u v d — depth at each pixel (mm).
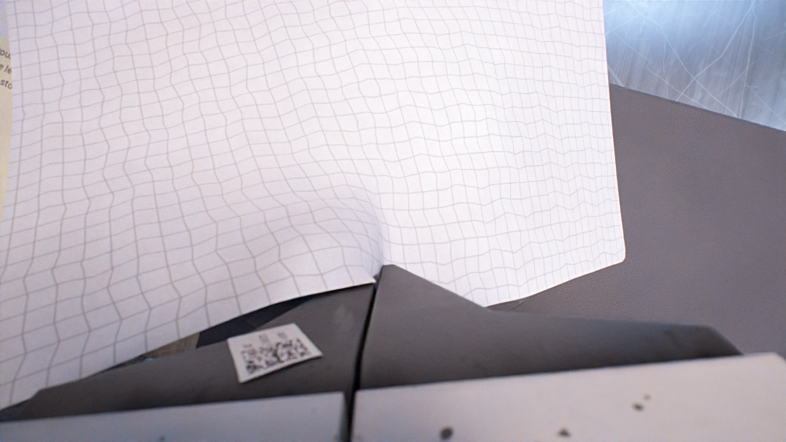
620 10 198
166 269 89
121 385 53
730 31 199
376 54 136
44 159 115
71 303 85
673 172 194
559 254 156
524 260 142
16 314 84
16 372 74
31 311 84
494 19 156
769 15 199
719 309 191
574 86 175
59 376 73
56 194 107
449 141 135
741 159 194
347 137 124
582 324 54
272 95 129
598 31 184
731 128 195
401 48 138
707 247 192
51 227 100
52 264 92
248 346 59
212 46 136
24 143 118
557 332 52
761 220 193
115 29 138
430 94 137
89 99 127
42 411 50
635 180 193
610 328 52
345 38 137
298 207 102
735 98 198
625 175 193
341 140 123
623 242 189
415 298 74
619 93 195
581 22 179
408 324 61
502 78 152
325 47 136
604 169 184
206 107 126
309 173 114
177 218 101
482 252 130
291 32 138
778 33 199
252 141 120
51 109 125
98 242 96
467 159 136
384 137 128
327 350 55
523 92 157
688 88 197
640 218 193
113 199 106
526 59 161
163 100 127
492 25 155
